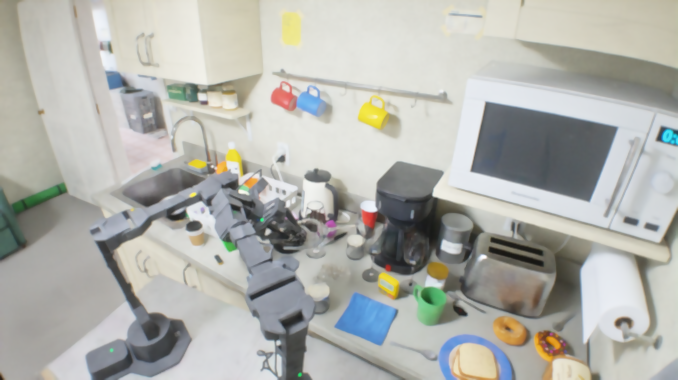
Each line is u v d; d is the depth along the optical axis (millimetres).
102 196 1618
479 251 1029
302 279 1168
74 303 2087
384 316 1026
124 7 1366
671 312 548
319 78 1313
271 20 1380
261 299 574
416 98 1139
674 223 647
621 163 612
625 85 762
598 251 784
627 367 651
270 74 1500
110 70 5239
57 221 2904
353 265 1237
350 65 1282
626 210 638
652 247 634
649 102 610
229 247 1098
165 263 1512
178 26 1236
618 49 607
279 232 895
